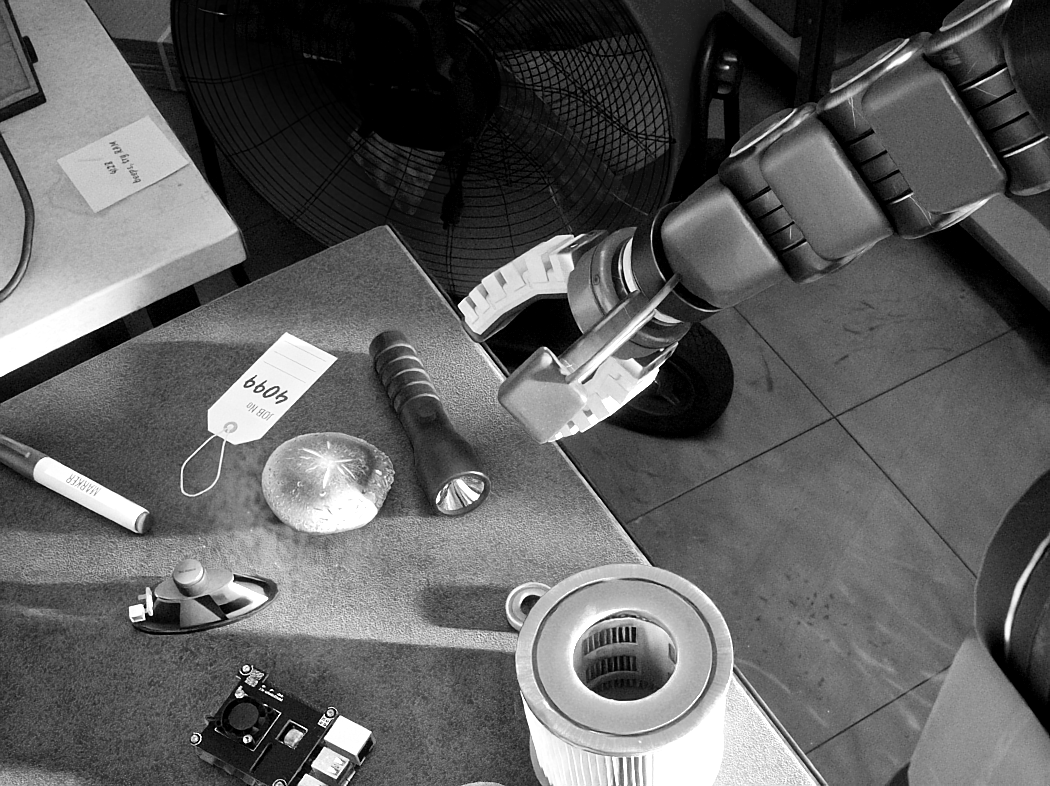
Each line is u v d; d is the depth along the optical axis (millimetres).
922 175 396
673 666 702
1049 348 1965
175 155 894
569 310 1928
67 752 713
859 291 1986
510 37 1536
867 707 1676
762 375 1897
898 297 1987
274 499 762
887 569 1767
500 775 726
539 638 654
